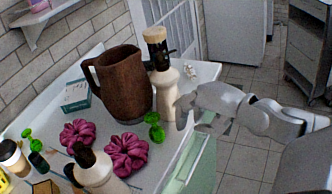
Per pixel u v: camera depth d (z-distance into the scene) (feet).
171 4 4.795
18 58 1.989
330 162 0.391
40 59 2.242
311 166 0.433
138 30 3.766
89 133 1.786
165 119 1.801
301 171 0.451
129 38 3.611
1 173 1.498
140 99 1.734
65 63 2.573
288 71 5.873
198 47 6.626
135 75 1.652
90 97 2.263
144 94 1.748
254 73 6.709
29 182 1.560
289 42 5.224
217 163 4.590
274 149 4.496
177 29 5.197
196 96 1.291
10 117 1.999
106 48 3.177
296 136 0.959
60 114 2.202
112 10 3.122
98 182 1.041
